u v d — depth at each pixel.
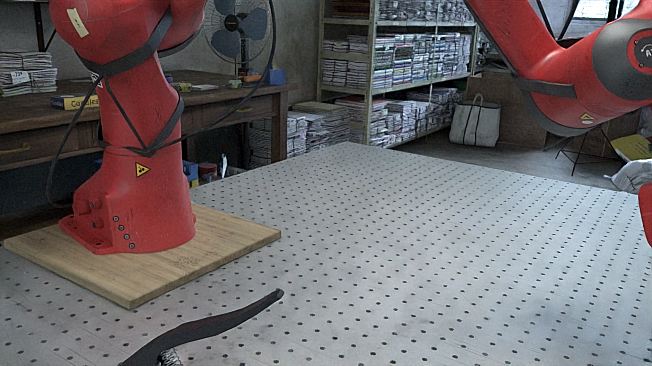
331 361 0.595
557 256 0.883
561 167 4.394
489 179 1.290
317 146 3.817
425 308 0.710
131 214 0.792
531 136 5.068
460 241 0.927
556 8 6.133
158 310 0.682
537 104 0.677
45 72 2.190
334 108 4.001
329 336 0.641
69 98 1.845
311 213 1.029
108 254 0.794
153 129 0.773
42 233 0.858
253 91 0.765
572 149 5.015
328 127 3.956
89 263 0.765
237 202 1.072
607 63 0.557
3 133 1.679
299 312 0.689
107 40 0.675
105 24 0.661
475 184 1.247
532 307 0.723
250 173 1.264
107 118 0.768
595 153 4.785
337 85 4.225
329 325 0.663
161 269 0.756
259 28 3.011
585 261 0.868
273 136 2.818
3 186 2.479
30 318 0.654
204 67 3.334
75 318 0.657
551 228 1.001
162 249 0.811
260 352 0.607
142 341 0.618
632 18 0.572
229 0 3.003
